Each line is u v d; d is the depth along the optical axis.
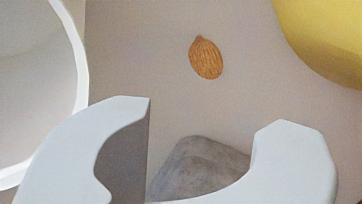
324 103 0.374
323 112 0.377
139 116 0.216
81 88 0.256
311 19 0.290
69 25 0.239
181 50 0.352
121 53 0.353
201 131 0.386
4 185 0.287
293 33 0.307
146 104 0.231
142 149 0.222
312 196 0.175
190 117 0.379
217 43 0.350
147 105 0.230
